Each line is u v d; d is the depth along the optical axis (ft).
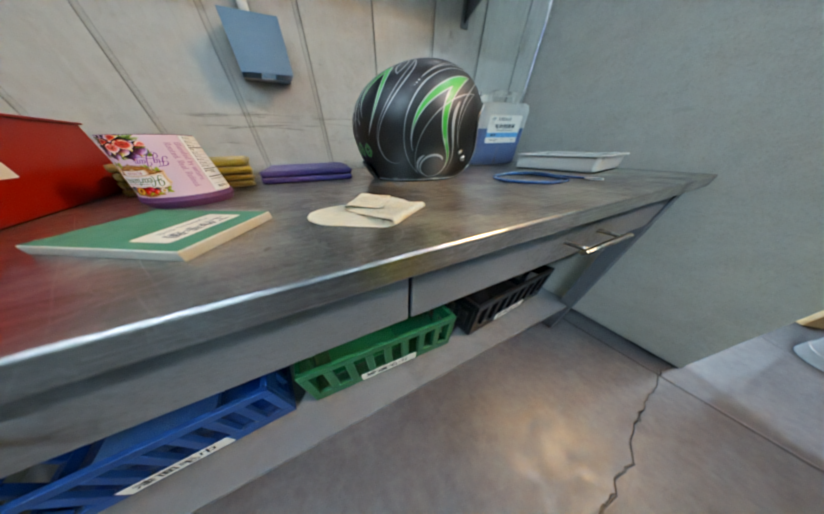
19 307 0.368
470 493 1.569
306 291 0.434
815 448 1.752
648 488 1.572
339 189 1.270
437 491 1.581
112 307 0.363
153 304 0.368
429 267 0.581
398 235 0.619
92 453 1.396
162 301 0.374
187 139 0.903
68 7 1.179
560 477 1.633
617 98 2.097
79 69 1.306
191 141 0.921
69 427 0.467
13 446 0.435
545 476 1.639
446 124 1.169
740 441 1.802
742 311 1.862
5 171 0.795
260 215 0.725
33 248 0.531
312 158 2.176
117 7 1.240
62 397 0.417
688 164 1.856
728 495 1.533
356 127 1.310
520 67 2.576
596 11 2.030
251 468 1.341
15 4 1.114
